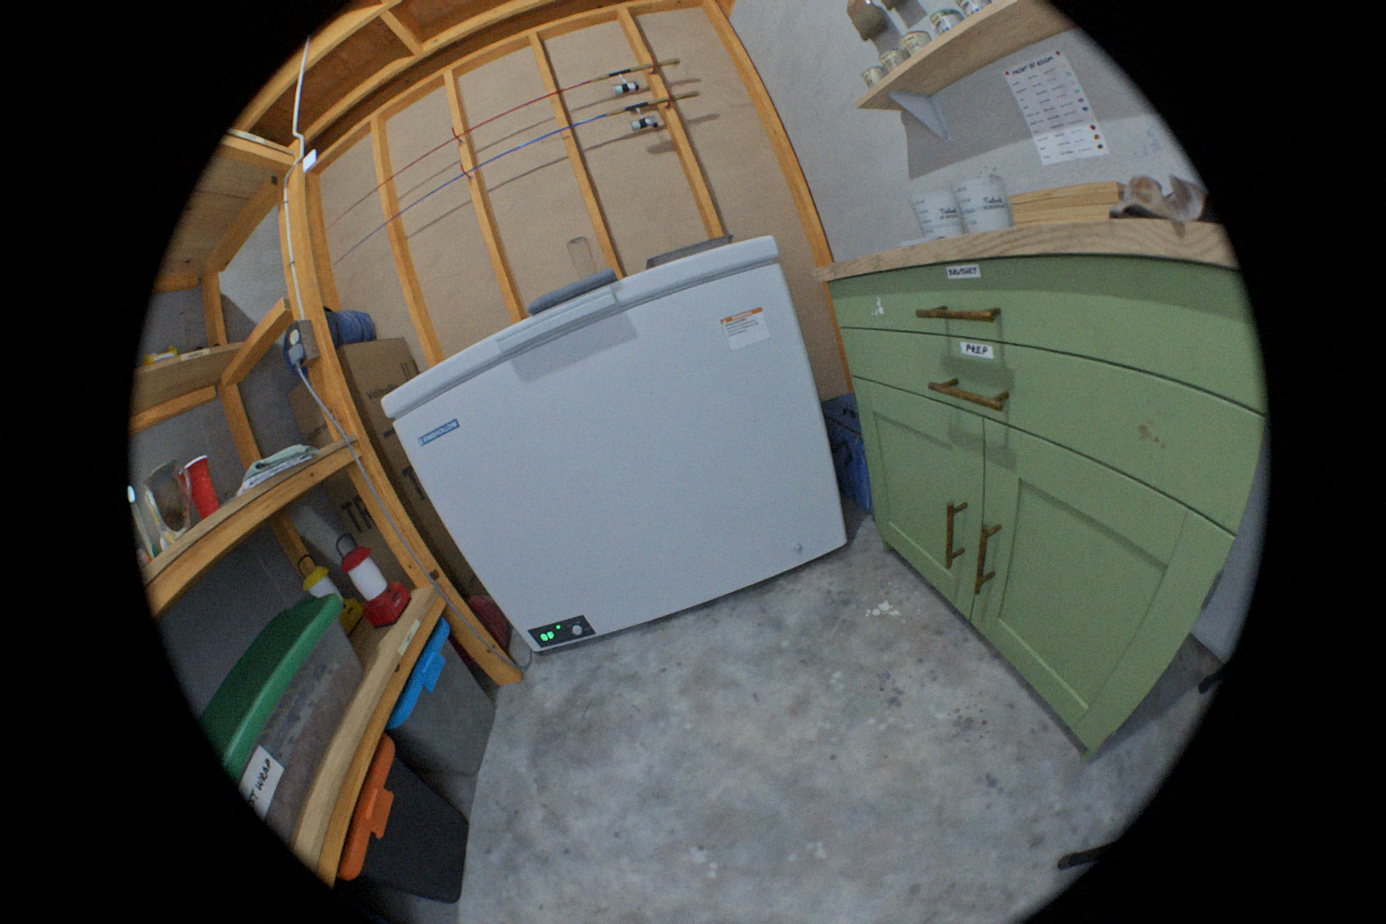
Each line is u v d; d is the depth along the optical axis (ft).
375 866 0.595
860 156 2.955
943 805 1.143
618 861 1.345
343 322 2.941
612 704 2.617
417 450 2.522
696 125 3.942
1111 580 0.838
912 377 1.939
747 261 2.484
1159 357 0.500
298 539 2.328
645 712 2.477
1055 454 1.073
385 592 2.161
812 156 3.707
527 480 2.746
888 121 2.306
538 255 4.240
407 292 3.784
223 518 0.813
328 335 1.927
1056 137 1.019
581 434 2.707
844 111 2.713
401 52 1.973
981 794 1.078
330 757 0.906
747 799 1.637
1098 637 0.890
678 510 3.007
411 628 2.045
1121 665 0.708
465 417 2.522
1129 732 0.721
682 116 3.869
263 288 2.243
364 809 0.830
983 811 0.978
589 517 2.914
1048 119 0.980
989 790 1.071
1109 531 0.848
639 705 2.554
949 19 0.828
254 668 0.923
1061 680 1.104
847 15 1.675
